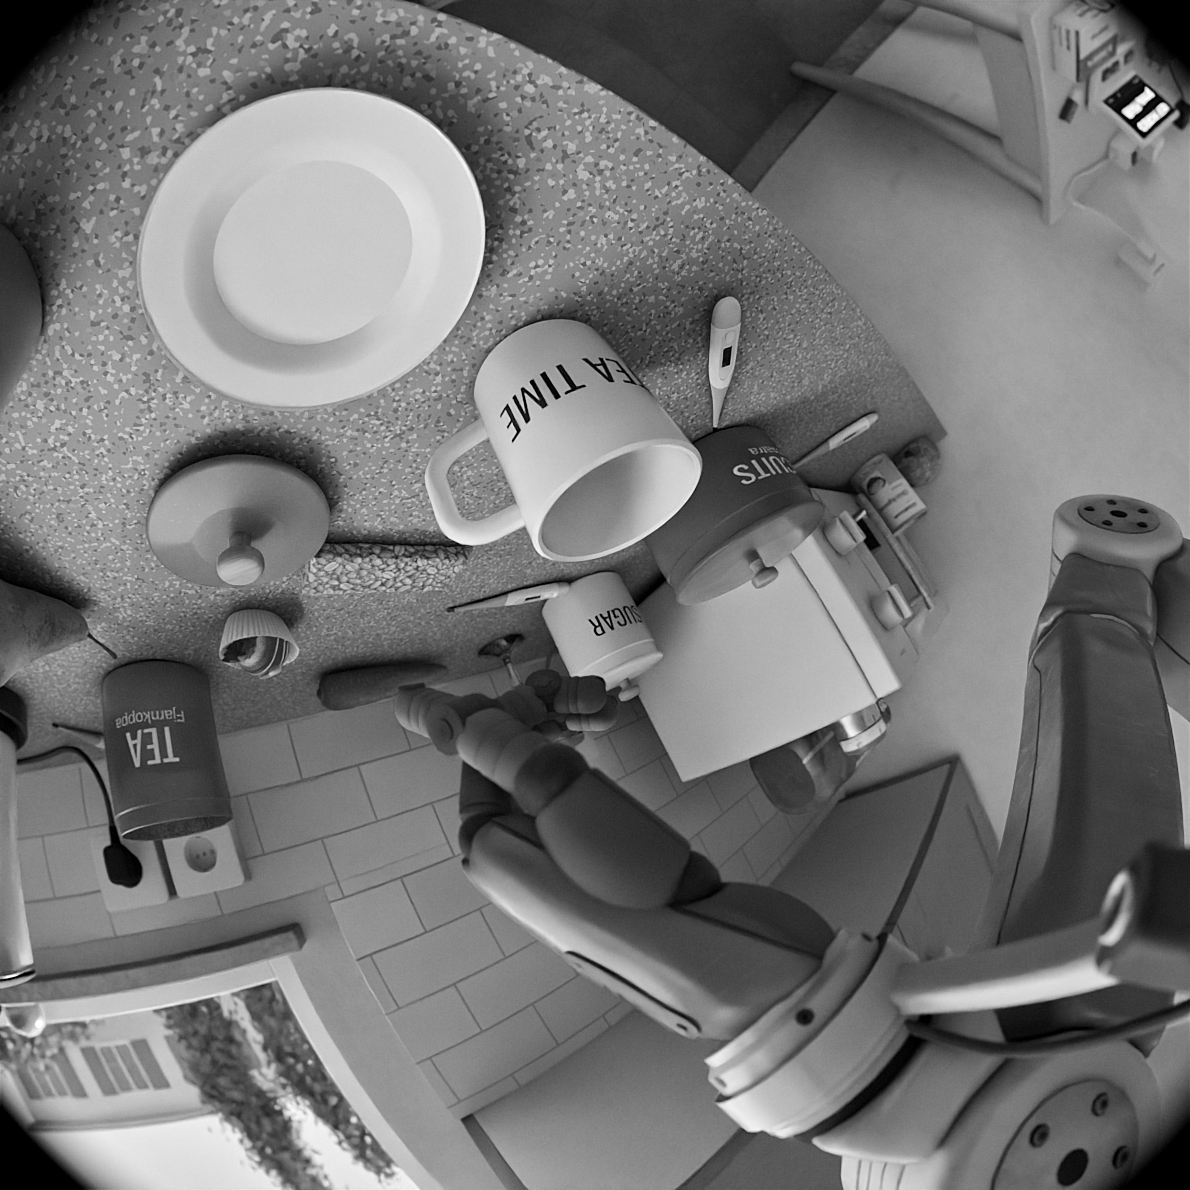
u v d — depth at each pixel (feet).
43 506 0.327
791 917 0.281
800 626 1.477
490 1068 1.098
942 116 1.239
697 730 1.906
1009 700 2.079
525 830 0.359
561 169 0.398
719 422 1.097
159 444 0.421
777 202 2.599
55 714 0.627
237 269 0.306
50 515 0.346
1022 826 0.337
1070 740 0.316
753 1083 0.188
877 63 1.454
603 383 0.547
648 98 1.961
